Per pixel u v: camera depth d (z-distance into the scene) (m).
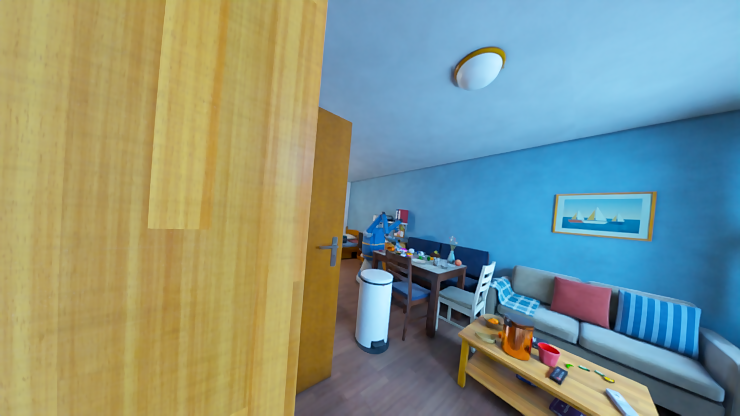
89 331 0.131
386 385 1.319
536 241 2.338
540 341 1.297
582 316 1.687
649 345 1.391
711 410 1.038
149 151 0.144
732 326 1.336
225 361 0.186
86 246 0.128
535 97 1.507
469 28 1.024
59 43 0.115
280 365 0.223
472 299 1.929
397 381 1.360
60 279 0.122
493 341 1.284
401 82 1.493
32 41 0.108
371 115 2.031
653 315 1.404
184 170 0.158
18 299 0.112
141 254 0.145
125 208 0.138
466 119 1.931
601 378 1.034
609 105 1.499
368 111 1.958
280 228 0.212
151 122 0.144
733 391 0.991
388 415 1.115
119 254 0.138
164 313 0.156
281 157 0.207
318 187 1.181
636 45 1.004
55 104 0.116
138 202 0.142
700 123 1.492
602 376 1.050
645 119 1.618
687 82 1.192
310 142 0.227
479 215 2.921
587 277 1.970
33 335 0.116
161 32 0.143
